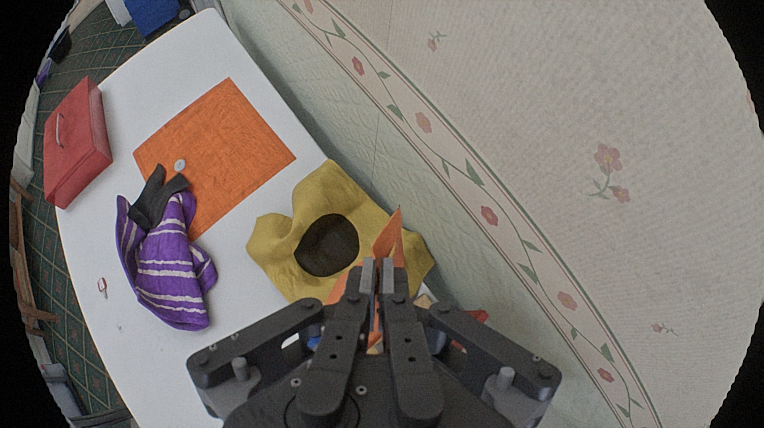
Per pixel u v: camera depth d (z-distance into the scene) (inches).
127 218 16.95
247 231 19.77
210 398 3.32
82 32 59.35
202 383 3.39
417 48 9.13
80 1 67.02
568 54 5.24
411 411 2.87
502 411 3.43
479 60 7.41
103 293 17.28
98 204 19.03
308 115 26.39
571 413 15.90
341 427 2.93
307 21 14.34
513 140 8.26
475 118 9.06
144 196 19.51
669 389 7.02
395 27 9.27
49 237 43.21
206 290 18.23
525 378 3.61
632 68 4.23
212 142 21.18
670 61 3.46
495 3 5.82
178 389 16.47
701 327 5.16
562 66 5.54
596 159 6.20
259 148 21.35
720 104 2.92
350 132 19.70
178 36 23.87
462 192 12.50
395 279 6.22
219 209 19.94
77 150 16.97
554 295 10.93
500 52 6.68
